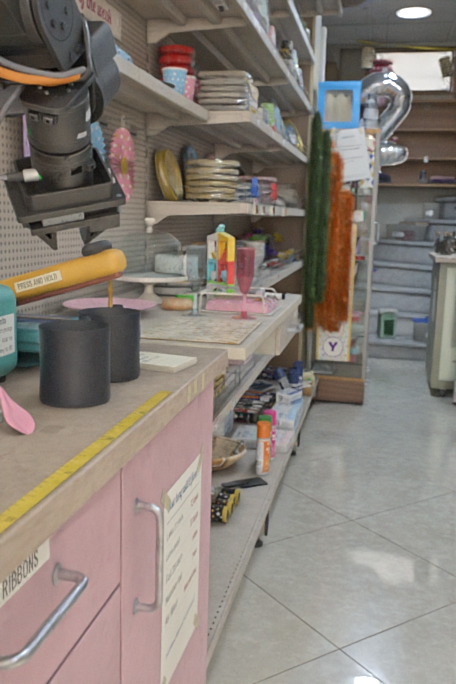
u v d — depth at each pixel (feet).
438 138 22.180
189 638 3.809
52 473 2.032
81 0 5.890
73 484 1.990
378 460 11.205
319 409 14.082
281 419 10.422
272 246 14.300
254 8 8.078
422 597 7.172
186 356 3.598
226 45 8.572
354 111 13.659
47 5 1.808
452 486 10.195
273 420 9.305
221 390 7.667
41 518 1.805
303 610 6.874
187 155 9.043
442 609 6.961
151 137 7.902
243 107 7.682
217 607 5.842
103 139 6.014
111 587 2.561
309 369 14.614
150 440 2.912
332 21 16.943
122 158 6.484
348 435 12.450
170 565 3.334
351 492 9.866
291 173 13.993
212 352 3.878
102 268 3.695
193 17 7.390
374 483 10.226
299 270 14.258
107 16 6.444
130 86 6.045
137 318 3.165
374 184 13.763
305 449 11.636
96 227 2.301
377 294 20.895
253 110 8.509
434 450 11.769
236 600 7.019
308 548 8.163
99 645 2.477
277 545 8.216
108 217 2.291
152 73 7.801
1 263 4.927
